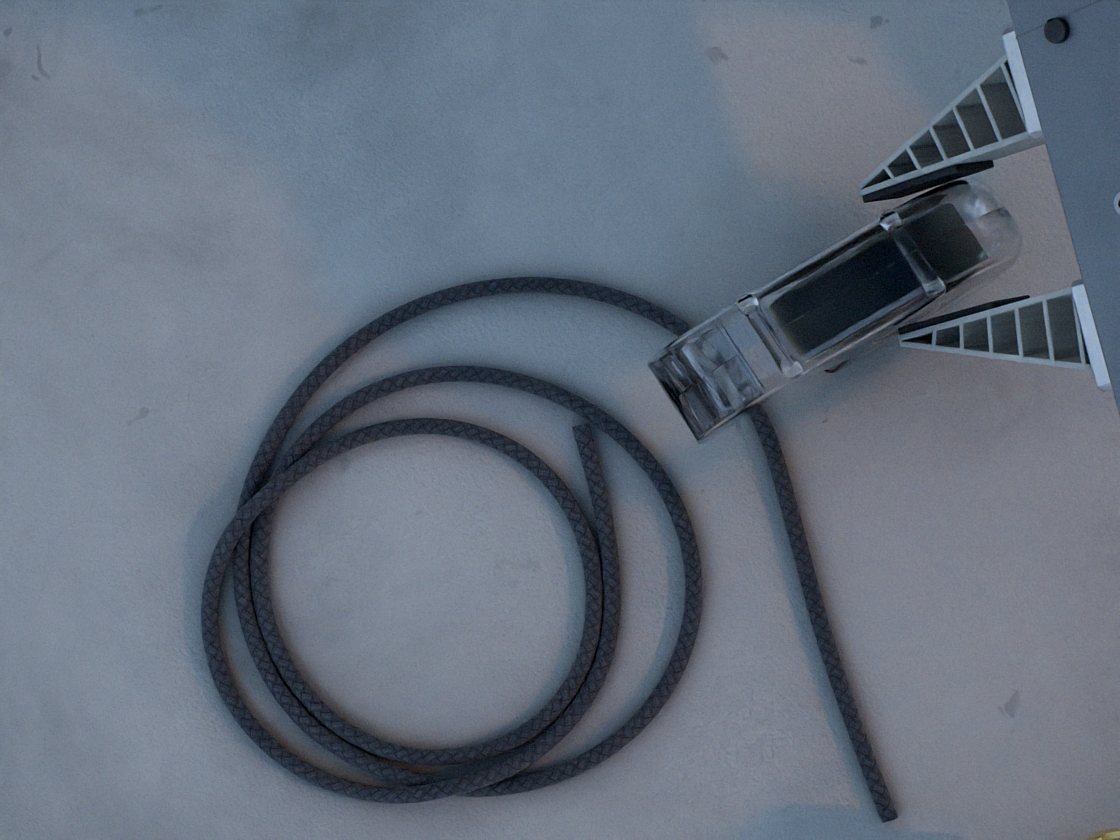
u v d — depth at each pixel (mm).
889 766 717
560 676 720
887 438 727
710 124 737
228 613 722
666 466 726
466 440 727
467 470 726
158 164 736
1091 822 716
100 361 729
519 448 722
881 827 716
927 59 739
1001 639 721
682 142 737
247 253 733
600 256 733
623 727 715
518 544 724
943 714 719
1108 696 720
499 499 725
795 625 722
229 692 714
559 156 736
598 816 716
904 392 729
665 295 732
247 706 719
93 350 730
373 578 723
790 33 740
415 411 728
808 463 727
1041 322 652
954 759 718
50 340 730
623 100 738
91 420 727
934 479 726
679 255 733
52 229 733
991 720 719
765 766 717
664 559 724
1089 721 719
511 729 718
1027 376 730
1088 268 604
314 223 734
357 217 734
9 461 726
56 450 727
